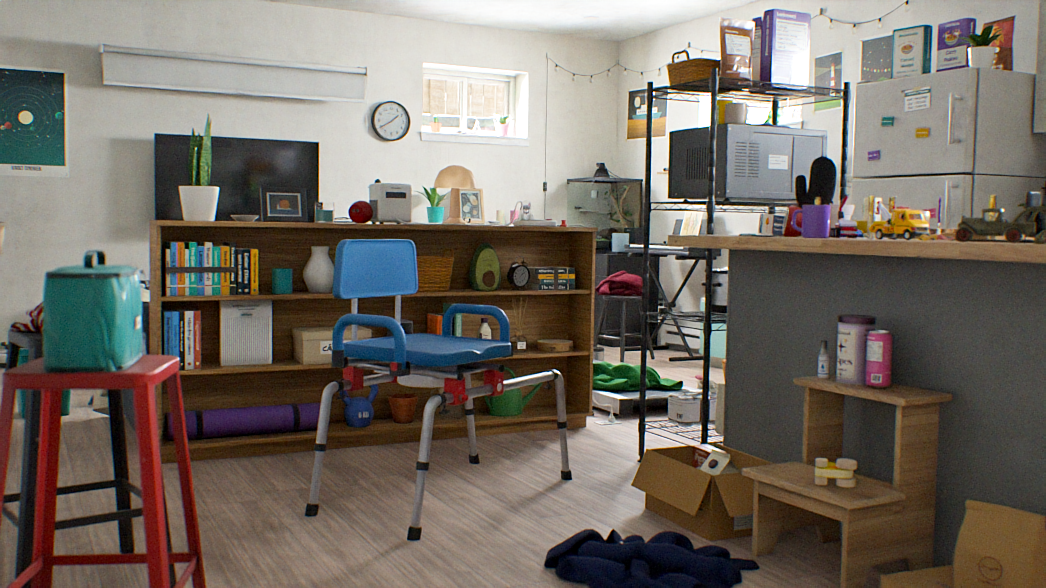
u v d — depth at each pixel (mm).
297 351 4166
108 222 6819
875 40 6008
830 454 3020
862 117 5118
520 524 3174
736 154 3680
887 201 4980
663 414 5082
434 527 3128
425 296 4507
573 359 4803
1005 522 2372
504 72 8180
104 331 1873
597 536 2835
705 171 3770
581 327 4732
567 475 3730
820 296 3191
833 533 3047
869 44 6051
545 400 4817
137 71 6681
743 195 3706
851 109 6189
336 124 7482
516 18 7659
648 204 3972
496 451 4191
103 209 6800
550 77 8259
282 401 4246
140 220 6909
